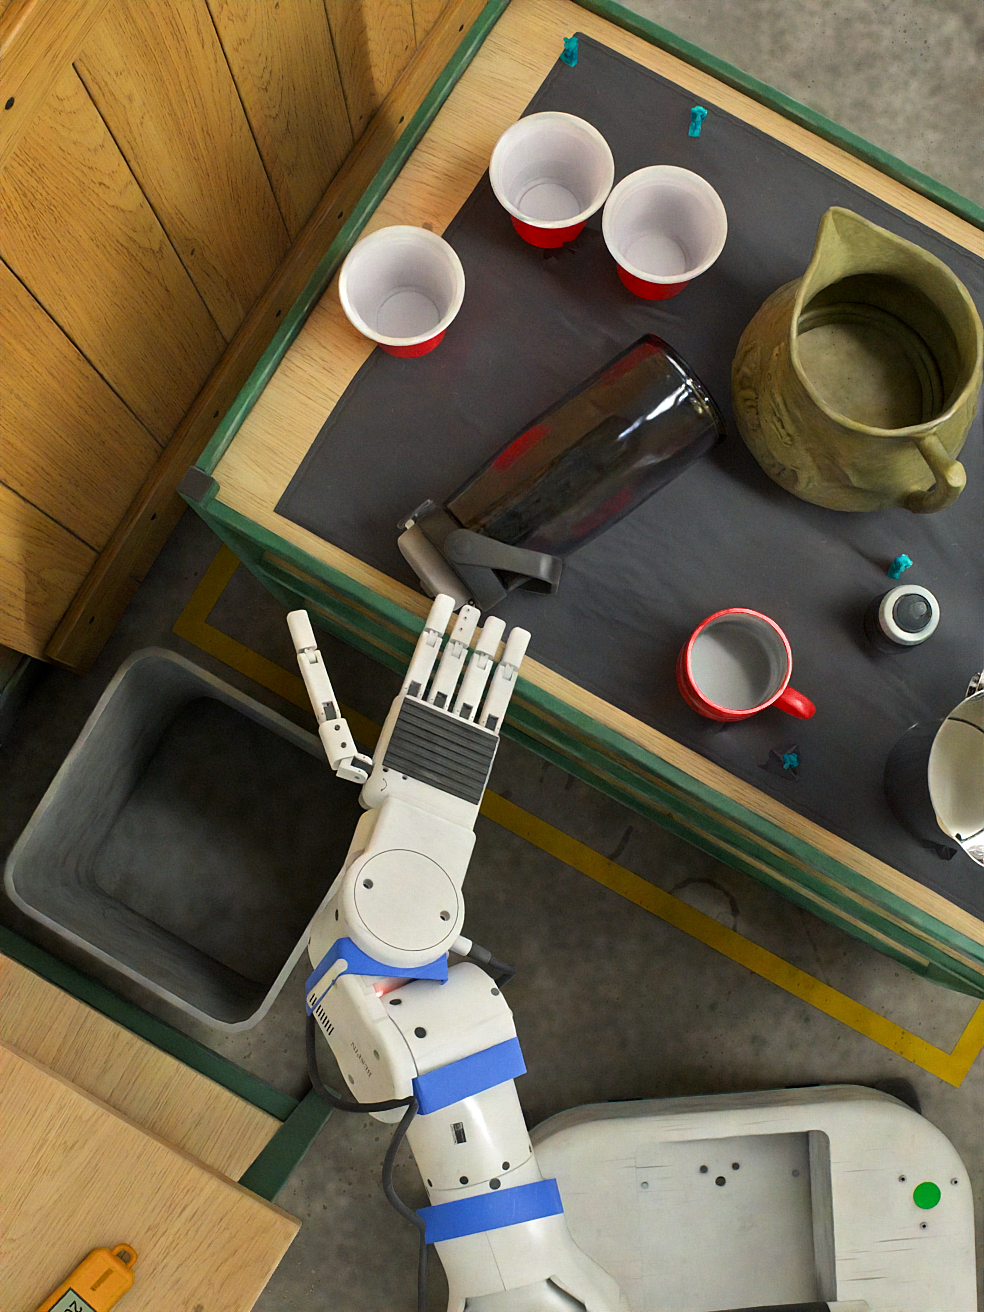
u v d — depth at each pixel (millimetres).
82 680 2569
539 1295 1345
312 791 2555
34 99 1372
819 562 1672
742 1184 2304
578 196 1695
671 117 1702
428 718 1464
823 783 1658
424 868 1362
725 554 1673
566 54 1676
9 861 2192
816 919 2544
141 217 1785
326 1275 2510
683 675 1598
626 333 1687
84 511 2142
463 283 1571
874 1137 2150
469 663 1513
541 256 1691
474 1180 1338
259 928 2541
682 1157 2307
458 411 1681
